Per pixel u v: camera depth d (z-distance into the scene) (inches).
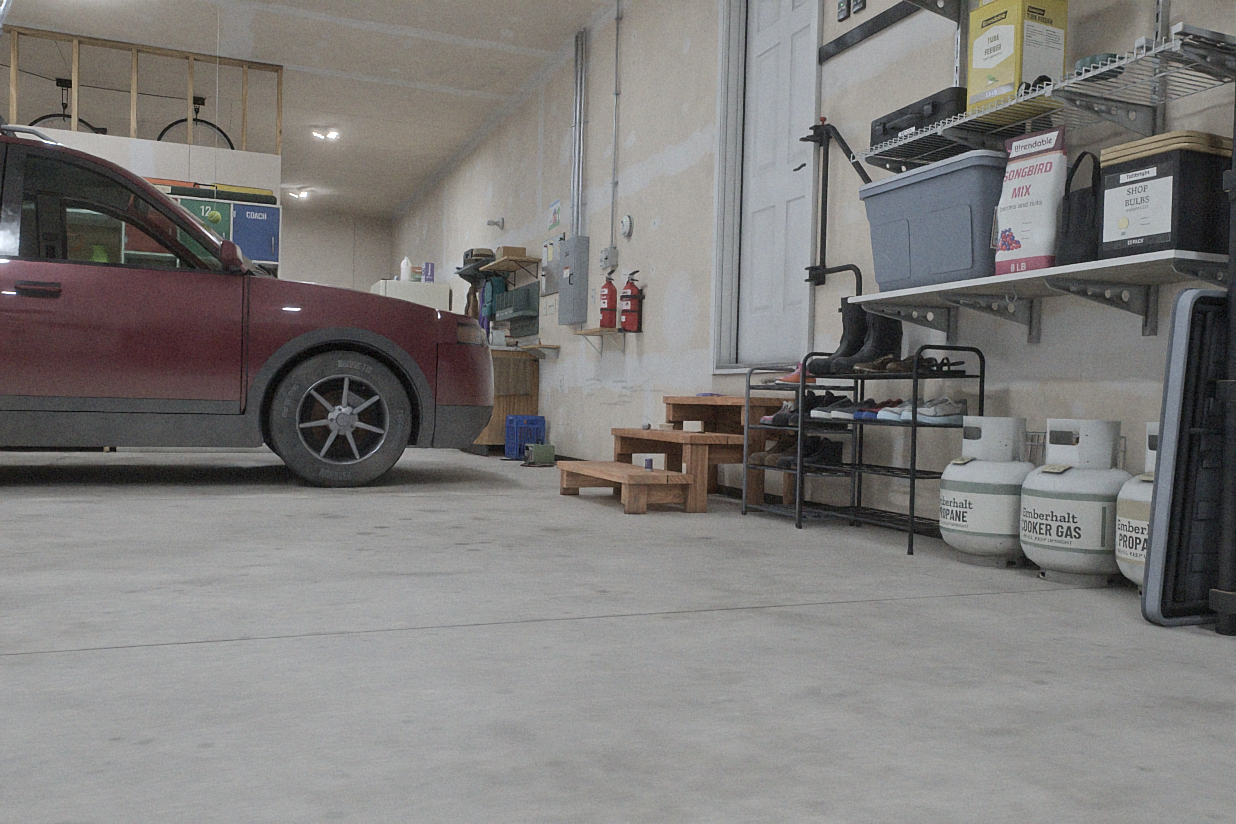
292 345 192.16
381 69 324.94
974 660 74.28
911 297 128.48
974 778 50.45
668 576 106.54
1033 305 127.23
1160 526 87.01
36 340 176.11
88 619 79.99
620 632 80.07
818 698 63.45
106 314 180.09
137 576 98.81
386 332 199.54
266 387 192.40
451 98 354.13
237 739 53.24
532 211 332.88
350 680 64.69
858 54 165.10
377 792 46.59
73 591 90.82
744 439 168.31
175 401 185.15
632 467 182.86
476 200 404.67
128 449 291.30
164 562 107.19
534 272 329.41
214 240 190.26
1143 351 113.53
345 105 366.43
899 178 127.62
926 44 149.34
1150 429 100.56
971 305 123.88
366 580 99.69
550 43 296.98
